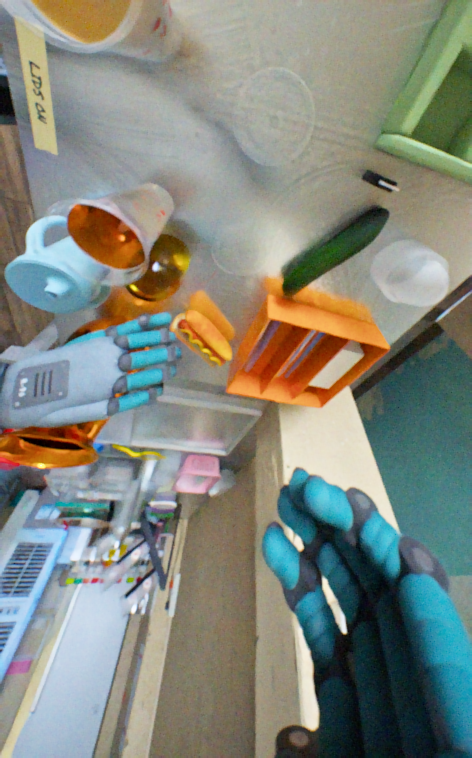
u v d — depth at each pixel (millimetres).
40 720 2159
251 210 320
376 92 246
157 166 285
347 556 90
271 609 484
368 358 455
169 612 1595
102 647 2526
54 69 231
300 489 103
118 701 2386
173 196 307
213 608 1044
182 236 342
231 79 237
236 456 1087
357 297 420
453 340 1568
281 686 402
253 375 550
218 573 1104
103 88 240
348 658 84
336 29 217
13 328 1697
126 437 892
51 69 231
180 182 297
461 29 190
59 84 238
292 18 213
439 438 1475
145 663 1475
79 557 2103
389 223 335
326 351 460
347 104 251
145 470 1190
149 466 1153
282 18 213
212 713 804
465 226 340
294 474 110
